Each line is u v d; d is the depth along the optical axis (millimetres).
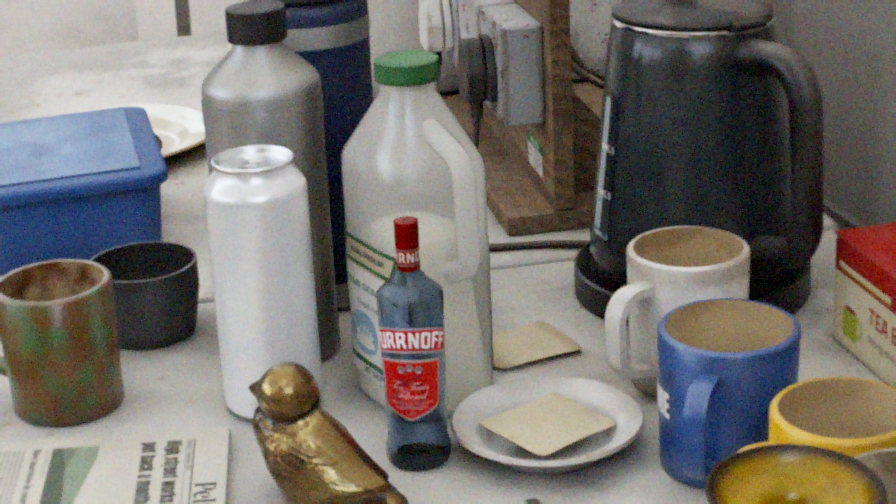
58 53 2093
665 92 1165
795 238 1143
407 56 1052
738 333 1028
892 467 825
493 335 1199
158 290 1194
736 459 700
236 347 1075
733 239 1113
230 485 1017
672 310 1011
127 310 1195
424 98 1042
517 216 1394
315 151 1134
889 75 1436
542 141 1412
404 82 1033
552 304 1261
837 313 1166
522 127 1482
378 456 1046
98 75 1974
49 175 1349
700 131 1165
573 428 1029
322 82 1203
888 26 1457
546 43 1358
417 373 1001
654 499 979
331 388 1141
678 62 1156
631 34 1174
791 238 1148
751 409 960
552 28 1344
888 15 1457
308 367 1090
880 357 1107
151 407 1124
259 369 1075
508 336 1193
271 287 1057
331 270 1176
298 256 1063
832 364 1139
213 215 1051
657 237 1130
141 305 1193
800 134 1116
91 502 985
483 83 1391
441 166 1034
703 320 1025
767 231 1199
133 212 1357
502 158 1539
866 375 1119
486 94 1397
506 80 1371
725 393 956
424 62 1036
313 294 1087
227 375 1092
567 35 1349
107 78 1958
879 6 1471
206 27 2628
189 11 2617
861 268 1116
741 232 1187
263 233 1044
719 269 1063
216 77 1116
